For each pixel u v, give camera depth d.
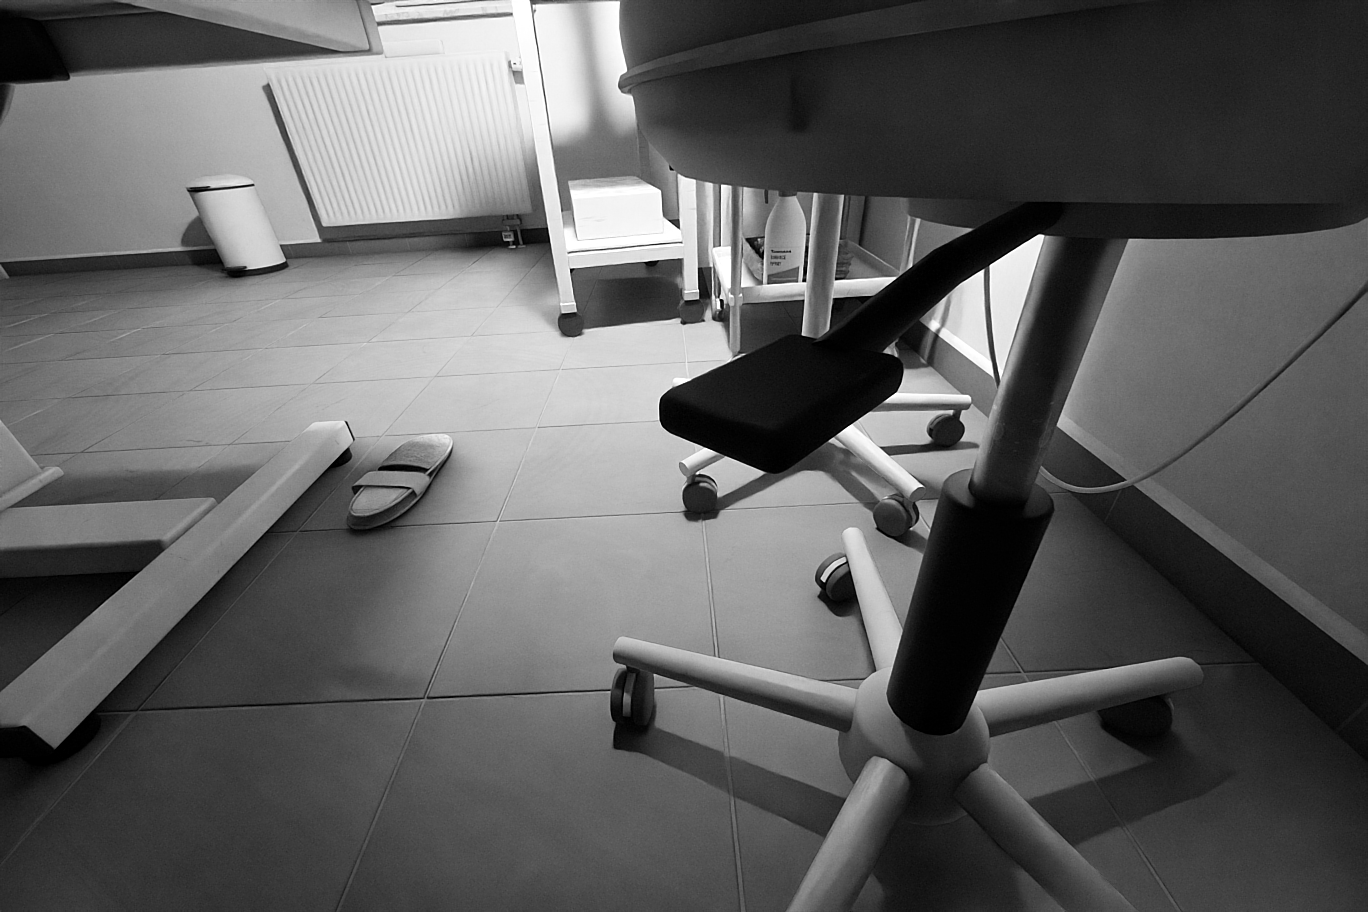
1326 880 0.387
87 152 2.540
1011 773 0.461
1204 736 0.477
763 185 0.135
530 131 2.511
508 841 0.439
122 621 0.577
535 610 0.648
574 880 0.413
